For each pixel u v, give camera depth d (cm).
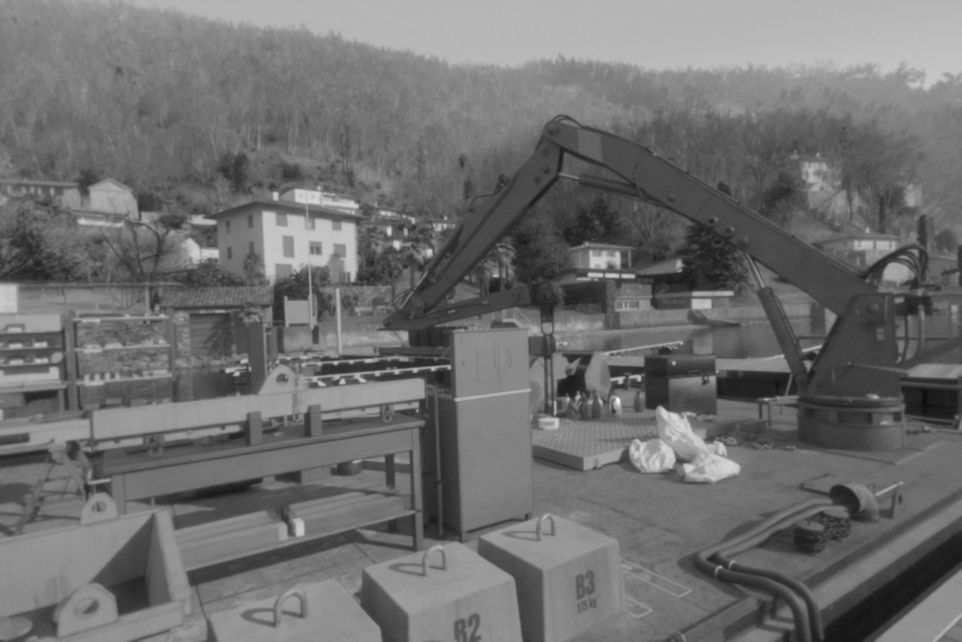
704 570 292.5
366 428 317.7
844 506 348.9
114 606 134.0
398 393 329.8
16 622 179.2
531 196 678.2
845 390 544.5
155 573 183.2
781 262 571.4
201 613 271.9
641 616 254.7
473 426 349.6
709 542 333.4
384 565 229.0
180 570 162.1
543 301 672.8
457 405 343.0
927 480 434.5
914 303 522.9
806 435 560.7
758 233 578.8
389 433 325.1
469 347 348.0
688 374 719.3
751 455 527.7
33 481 528.4
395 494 346.3
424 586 209.7
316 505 331.7
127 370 2688.9
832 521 333.1
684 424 551.1
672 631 241.9
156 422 260.0
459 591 204.8
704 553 306.5
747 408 778.1
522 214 699.7
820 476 454.7
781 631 255.8
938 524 372.3
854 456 506.7
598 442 548.5
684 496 417.8
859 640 317.1
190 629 257.9
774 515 337.4
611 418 672.1
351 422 336.5
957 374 1062.8
